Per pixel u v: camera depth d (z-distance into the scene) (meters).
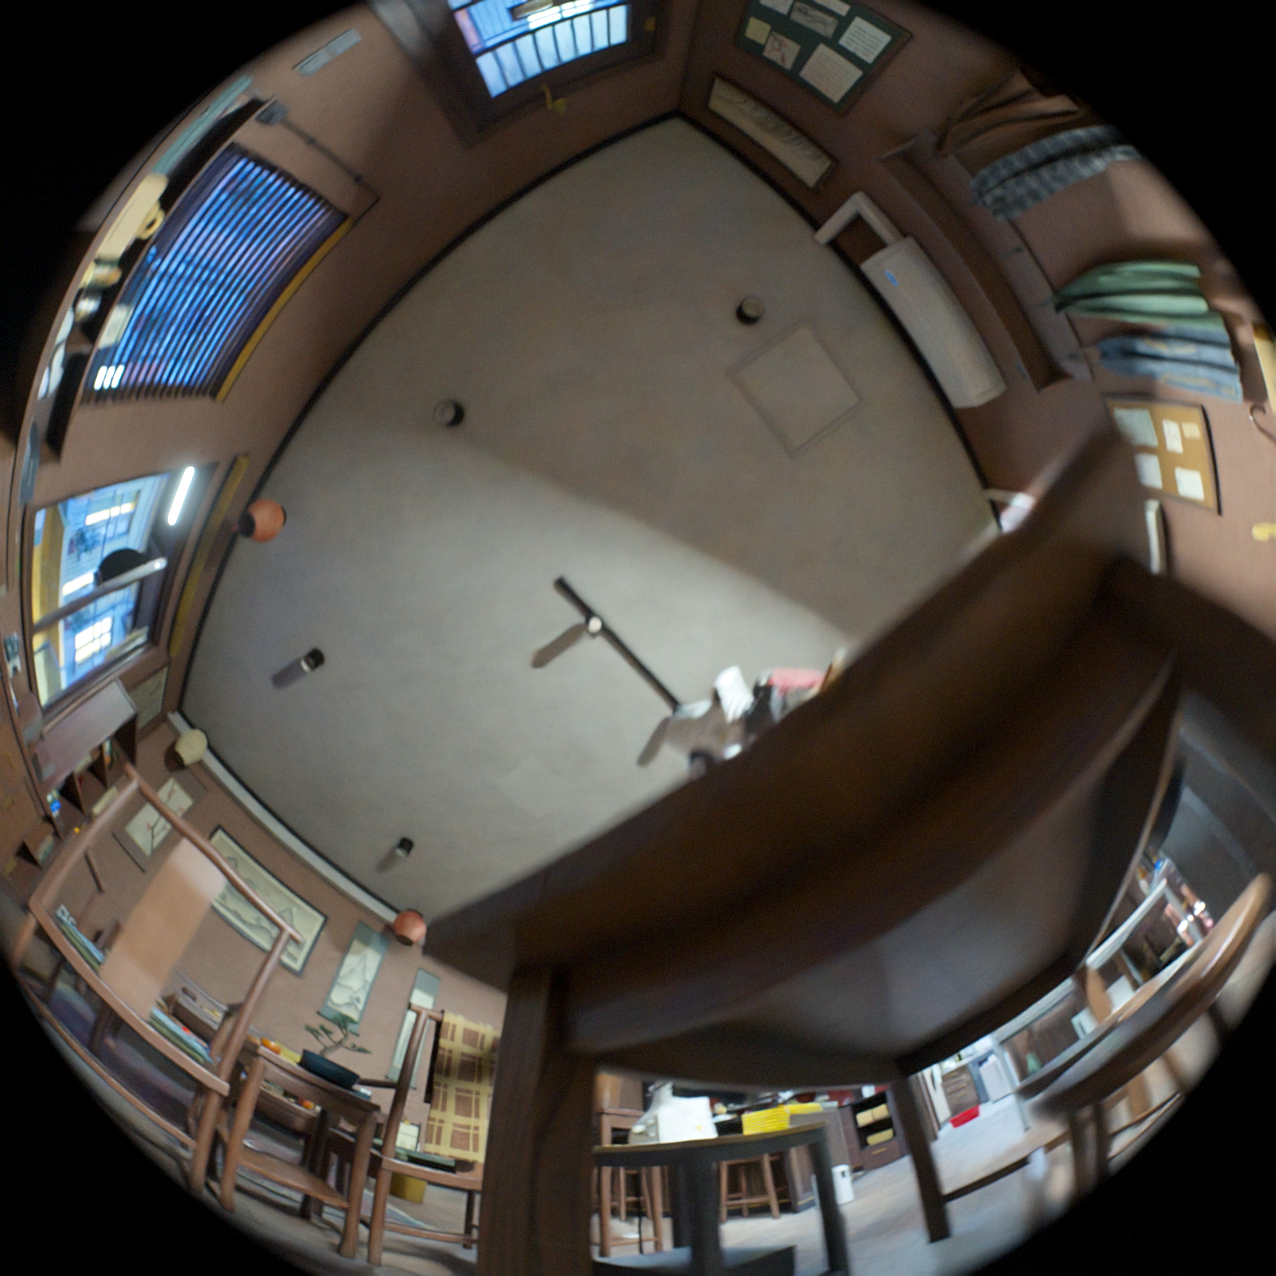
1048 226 0.445
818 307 1.693
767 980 0.203
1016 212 0.481
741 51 0.460
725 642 2.416
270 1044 0.530
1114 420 0.807
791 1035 0.426
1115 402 0.746
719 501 2.116
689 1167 0.326
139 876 1.396
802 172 1.131
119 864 1.265
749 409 1.932
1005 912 0.341
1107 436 0.157
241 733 2.632
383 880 3.267
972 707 0.213
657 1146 0.391
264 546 2.077
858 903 0.205
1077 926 0.446
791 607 2.344
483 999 3.422
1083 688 0.174
